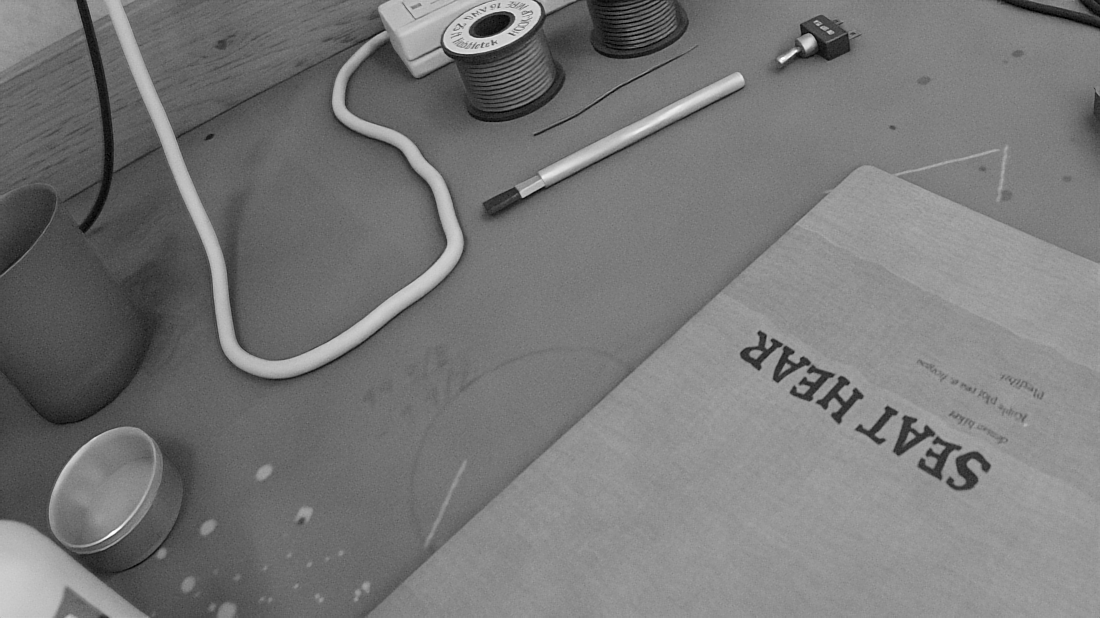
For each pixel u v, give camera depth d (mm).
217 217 388
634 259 376
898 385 319
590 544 262
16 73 349
